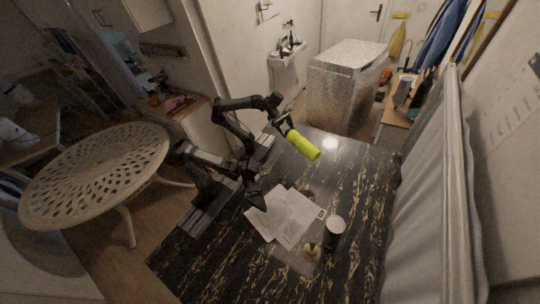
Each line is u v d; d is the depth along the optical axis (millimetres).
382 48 2003
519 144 443
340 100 2091
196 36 1423
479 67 877
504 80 591
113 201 1357
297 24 2632
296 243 886
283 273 809
